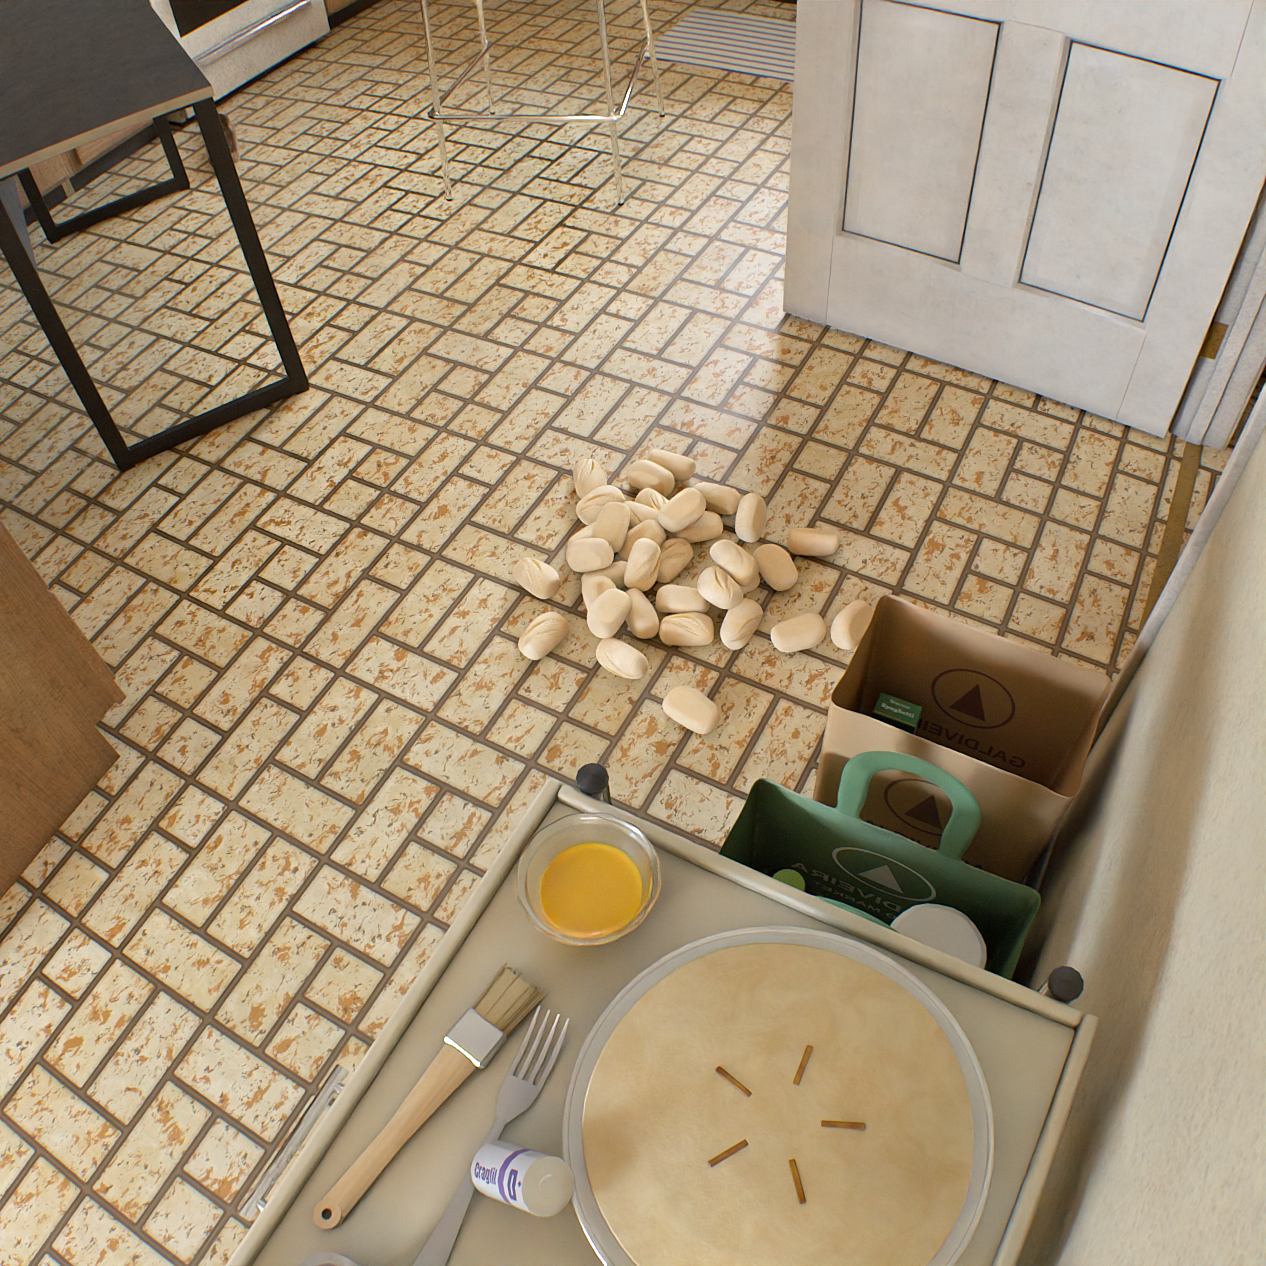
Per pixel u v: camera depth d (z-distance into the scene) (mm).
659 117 3075
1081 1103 668
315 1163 590
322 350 2419
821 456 2111
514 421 2220
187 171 3073
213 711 1794
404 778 1697
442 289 2544
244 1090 1386
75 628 1588
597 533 1899
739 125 3021
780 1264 508
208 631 1907
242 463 2189
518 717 1761
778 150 2913
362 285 2580
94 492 2164
